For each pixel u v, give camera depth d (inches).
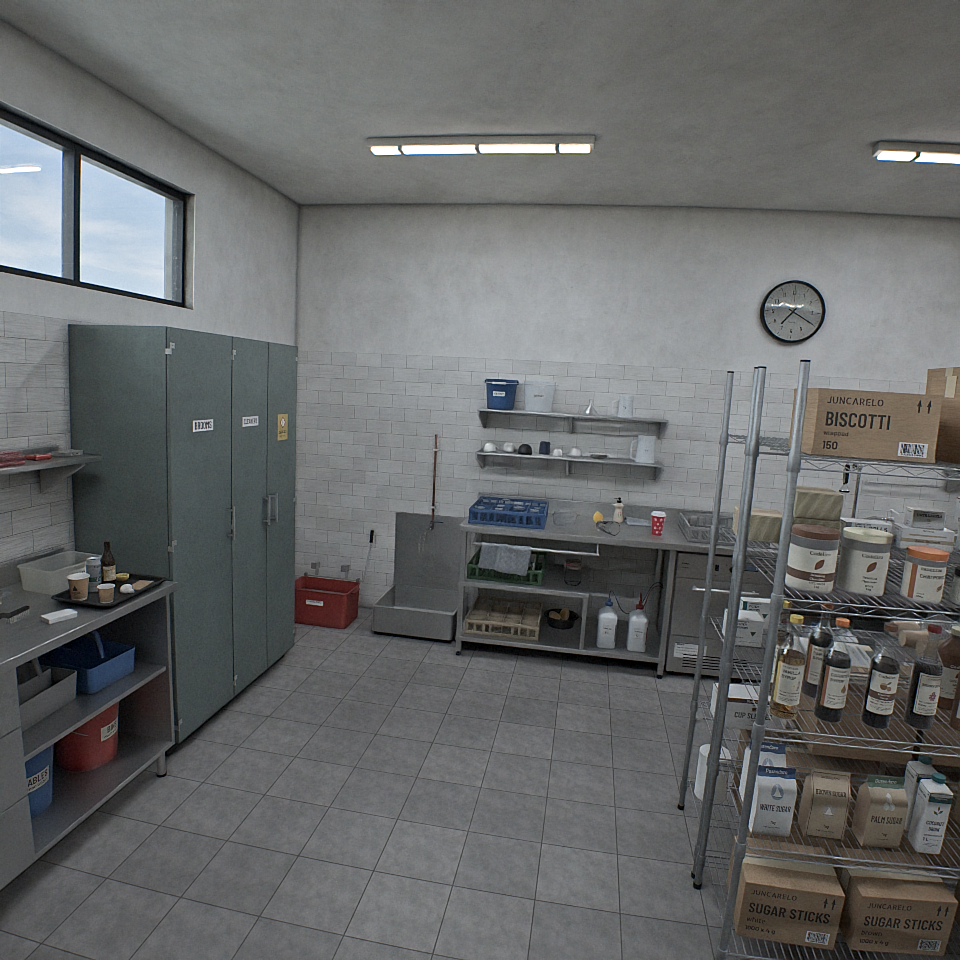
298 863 89.39
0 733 71.72
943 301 158.70
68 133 101.24
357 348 187.31
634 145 127.22
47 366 101.72
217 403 117.27
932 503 165.34
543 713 137.52
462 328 181.27
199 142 135.76
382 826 98.64
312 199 178.71
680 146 125.95
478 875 89.32
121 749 103.58
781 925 72.40
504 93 107.55
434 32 89.01
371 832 97.08
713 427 172.88
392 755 118.53
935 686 66.05
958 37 78.73
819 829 70.10
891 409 63.42
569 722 134.18
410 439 188.02
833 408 64.64
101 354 104.68
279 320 179.36
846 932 72.78
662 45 88.77
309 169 152.58
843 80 93.80
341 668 153.94
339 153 140.79
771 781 70.69
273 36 91.38
